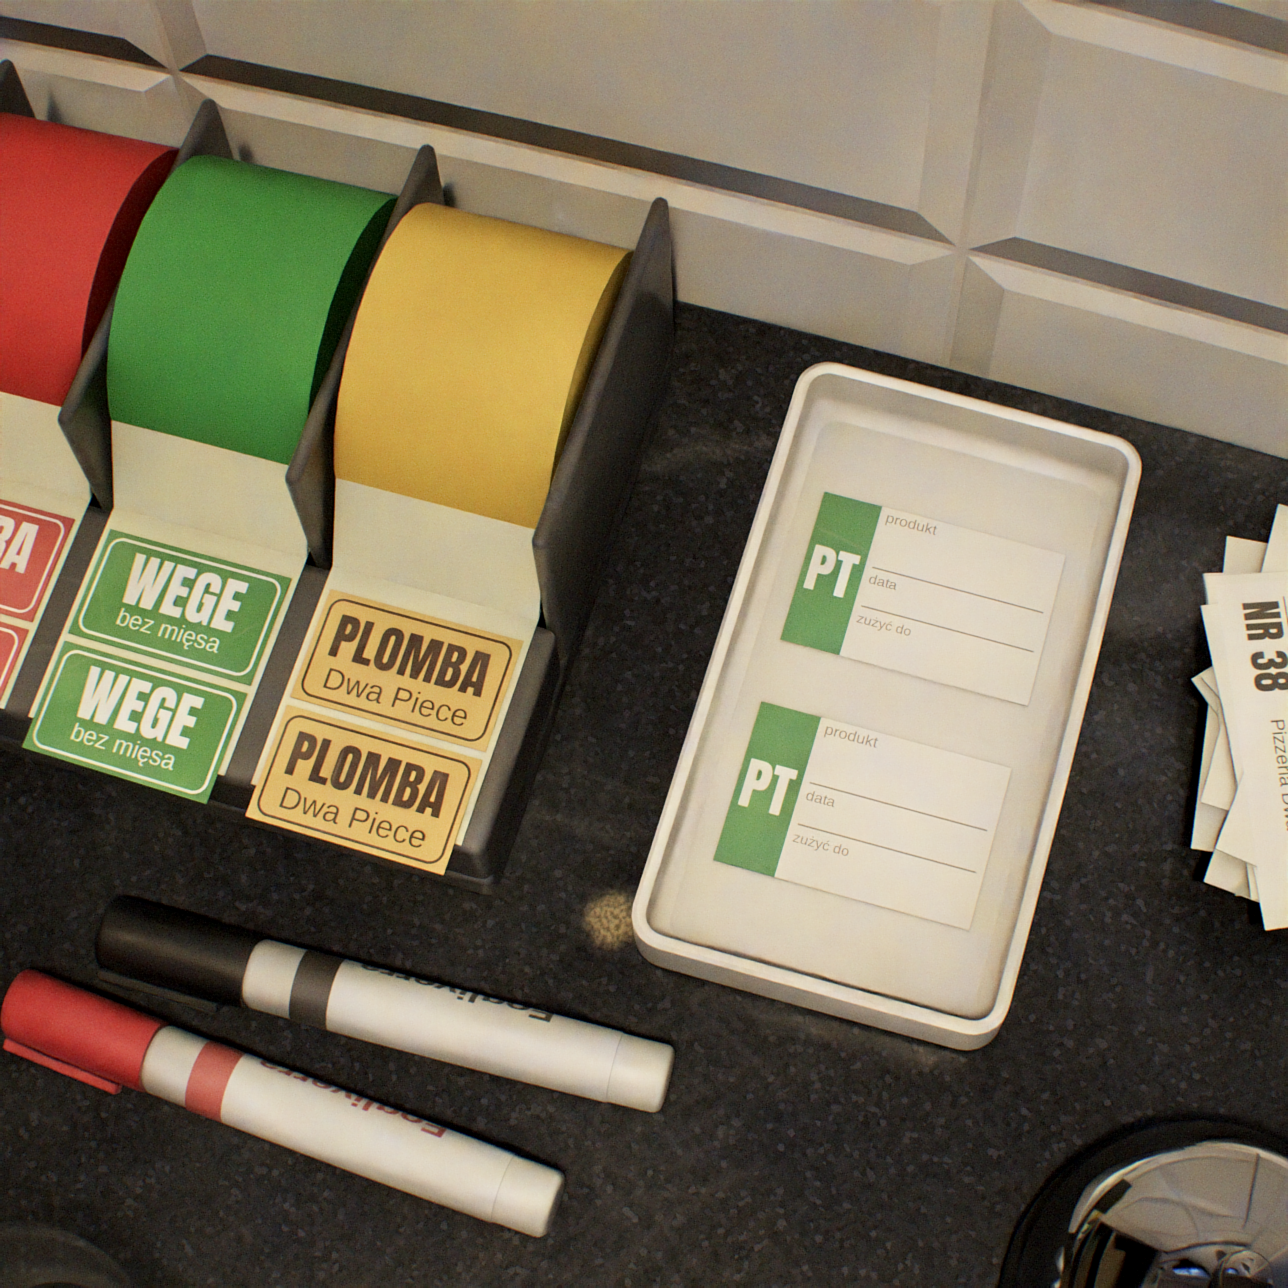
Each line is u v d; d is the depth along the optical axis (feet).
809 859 1.761
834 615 1.835
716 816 1.779
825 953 1.736
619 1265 1.665
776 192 1.789
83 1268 1.672
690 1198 1.683
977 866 1.755
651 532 1.884
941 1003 1.719
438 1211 1.684
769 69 1.647
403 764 1.694
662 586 1.866
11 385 1.731
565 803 1.800
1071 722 1.743
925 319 1.893
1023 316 1.843
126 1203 1.690
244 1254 1.674
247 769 1.699
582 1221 1.679
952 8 1.521
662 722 1.823
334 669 1.724
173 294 1.667
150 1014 1.745
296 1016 1.706
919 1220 1.671
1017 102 1.594
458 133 1.843
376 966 1.756
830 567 1.851
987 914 1.744
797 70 1.638
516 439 1.639
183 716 1.713
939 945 1.736
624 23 1.646
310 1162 1.700
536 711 1.733
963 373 1.932
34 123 1.761
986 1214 1.671
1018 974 1.739
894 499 1.875
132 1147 1.706
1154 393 1.886
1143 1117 1.694
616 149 1.800
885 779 1.783
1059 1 1.480
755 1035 1.728
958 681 1.812
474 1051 1.683
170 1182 1.696
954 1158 1.688
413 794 1.685
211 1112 1.678
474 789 1.687
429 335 1.641
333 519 1.744
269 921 1.771
